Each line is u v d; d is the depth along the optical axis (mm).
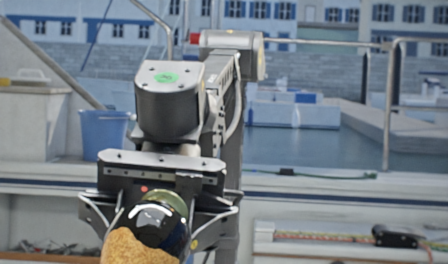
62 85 4176
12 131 3766
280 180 3601
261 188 3620
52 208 3948
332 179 3629
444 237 3251
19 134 3765
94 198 867
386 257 3024
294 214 3617
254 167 3972
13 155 3772
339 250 3034
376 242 3055
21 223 3961
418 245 3059
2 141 3772
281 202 3618
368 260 3027
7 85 3862
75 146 4164
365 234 3178
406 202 3583
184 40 4050
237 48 1349
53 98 3861
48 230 3955
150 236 766
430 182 3676
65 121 4124
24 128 3762
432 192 3563
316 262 3047
